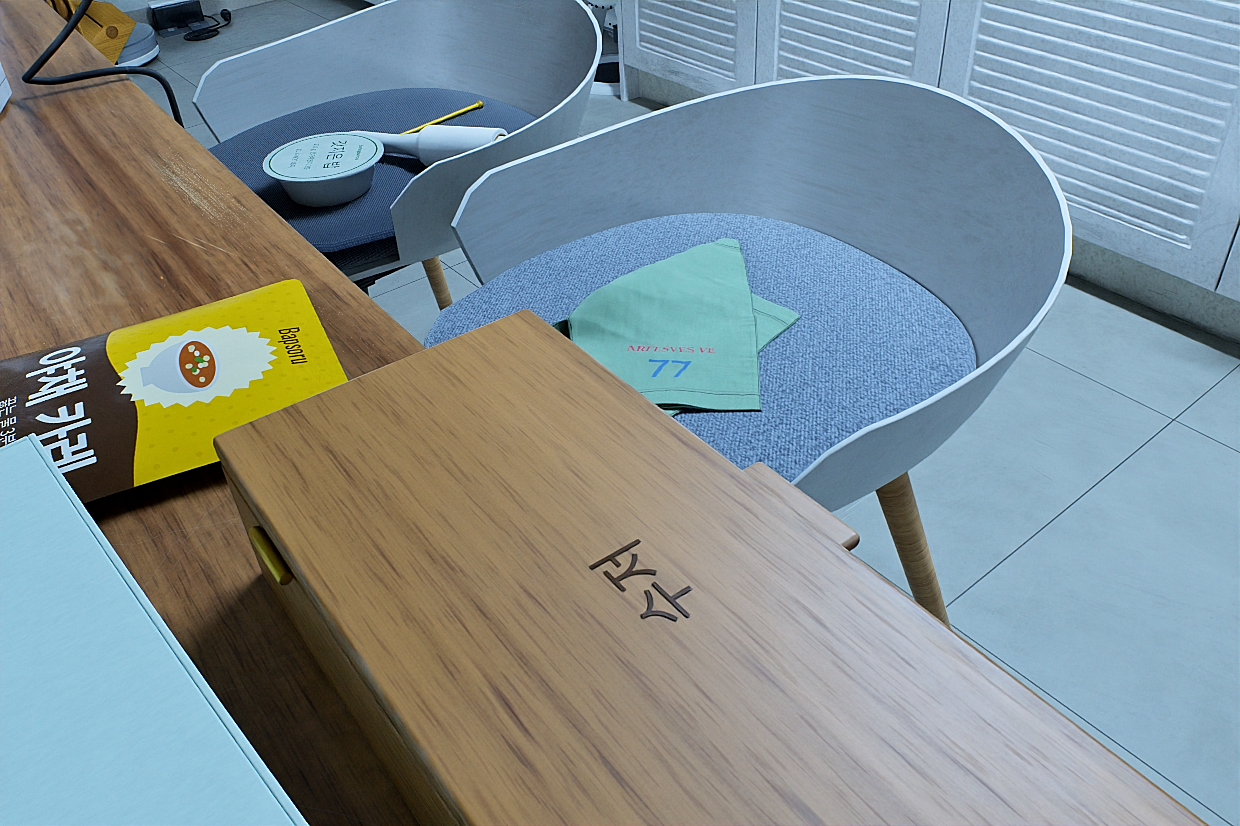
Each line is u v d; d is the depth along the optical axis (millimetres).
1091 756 201
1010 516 1383
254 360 412
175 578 335
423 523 265
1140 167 1647
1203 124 1532
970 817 192
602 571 249
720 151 1057
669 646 229
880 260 979
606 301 870
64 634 219
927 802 195
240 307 450
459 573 250
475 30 1375
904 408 781
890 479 749
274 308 451
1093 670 1171
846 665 223
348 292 482
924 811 194
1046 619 1235
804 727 211
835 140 1004
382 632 236
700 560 251
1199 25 1475
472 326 901
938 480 1448
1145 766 1066
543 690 221
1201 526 1349
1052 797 195
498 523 264
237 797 186
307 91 1385
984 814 193
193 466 367
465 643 233
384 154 1223
